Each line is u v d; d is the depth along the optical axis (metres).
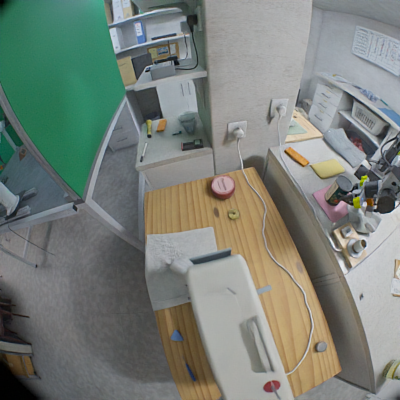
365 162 0.647
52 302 0.787
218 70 0.454
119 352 0.663
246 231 0.578
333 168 0.615
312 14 1.446
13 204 0.412
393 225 0.419
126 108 1.329
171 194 0.693
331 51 1.757
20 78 0.160
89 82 0.598
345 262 0.379
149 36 1.469
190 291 0.222
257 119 0.651
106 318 0.839
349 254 0.377
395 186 0.277
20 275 0.826
